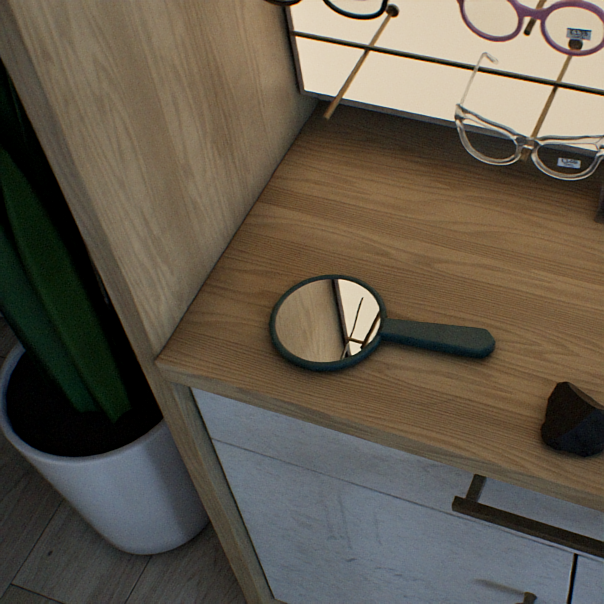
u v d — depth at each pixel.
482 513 1.023
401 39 1.094
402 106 1.168
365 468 1.139
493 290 1.085
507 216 1.144
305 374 1.039
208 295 1.109
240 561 1.457
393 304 1.084
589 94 1.059
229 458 1.254
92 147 0.870
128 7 0.866
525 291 1.081
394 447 1.013
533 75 1.066
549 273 1.093
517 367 1.026
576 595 1.189
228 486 1.327
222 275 1.124
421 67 1.114
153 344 1.053
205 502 1.333
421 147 1.218
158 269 1.023
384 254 1.125
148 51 0.910
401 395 1.017
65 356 1.410
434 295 1.087
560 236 1.122
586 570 1.131
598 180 1.166
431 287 1.093
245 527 1.418
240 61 1.069
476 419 0.994
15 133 1.229
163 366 1.063
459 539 1.190
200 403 1.167
